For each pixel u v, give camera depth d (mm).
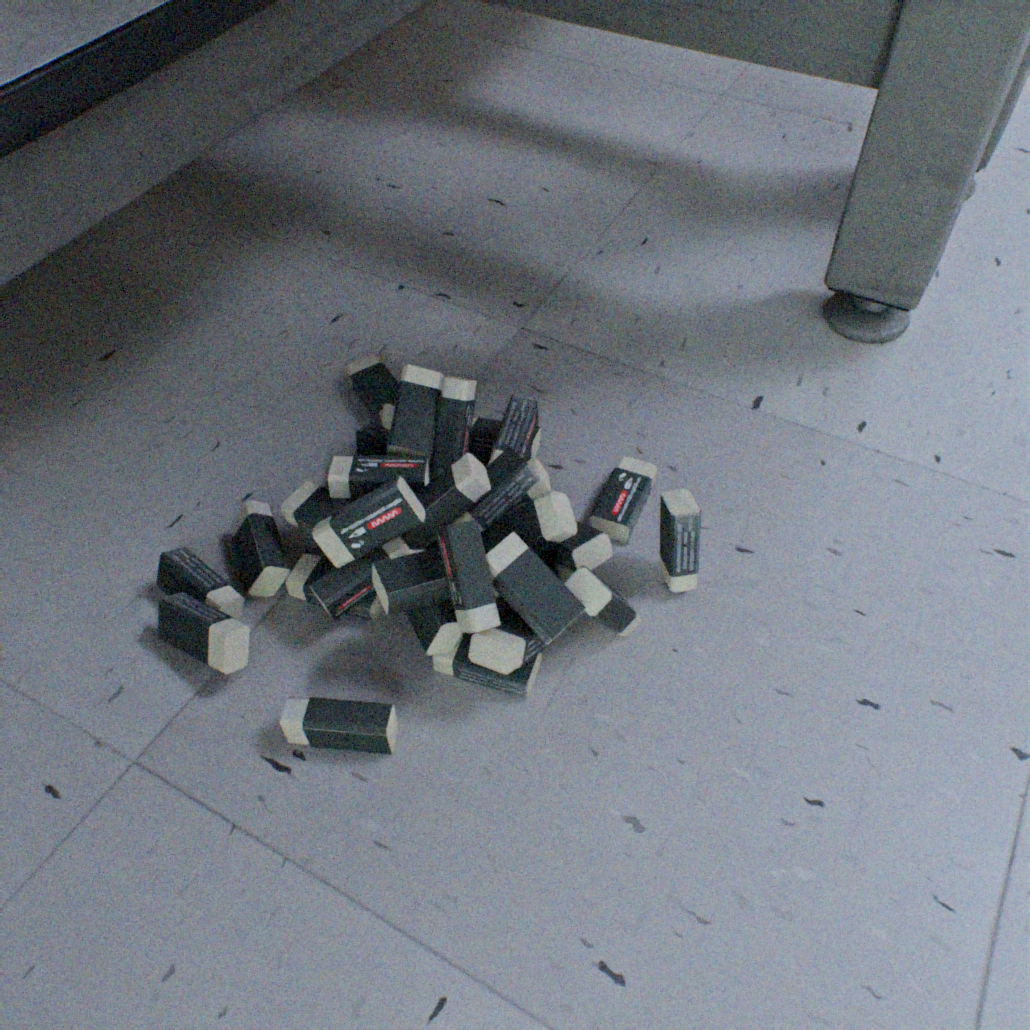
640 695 376
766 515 436
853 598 405
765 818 343
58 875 336
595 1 468
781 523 433
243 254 580
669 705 373
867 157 440
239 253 581
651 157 644
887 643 390
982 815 343
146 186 368
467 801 349
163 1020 306
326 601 373
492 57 745
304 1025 303
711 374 501
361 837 342
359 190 625
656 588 410
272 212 610
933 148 422
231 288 558
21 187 323
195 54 366
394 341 524
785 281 551
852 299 521
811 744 361
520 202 613
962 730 364
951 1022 301
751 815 344
